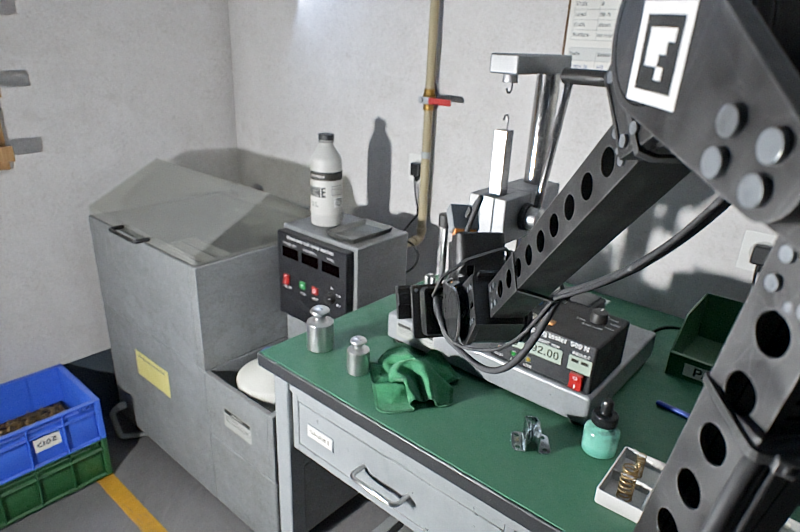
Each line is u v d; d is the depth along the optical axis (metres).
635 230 1.302
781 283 0.183
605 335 0.873
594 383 0.866
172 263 1.490
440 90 1.549
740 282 1.187
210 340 1.520
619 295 1.368
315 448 1.073
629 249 1.322
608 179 0.302
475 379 1.005
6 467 1.609
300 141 1.982
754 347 0.195
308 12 1.795
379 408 0.911
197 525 1.683
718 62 0.174
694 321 1.118
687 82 0.190
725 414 0.202
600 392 0.887
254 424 1.427
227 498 1.651
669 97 0.200
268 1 1.902
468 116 1.512
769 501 0.213
